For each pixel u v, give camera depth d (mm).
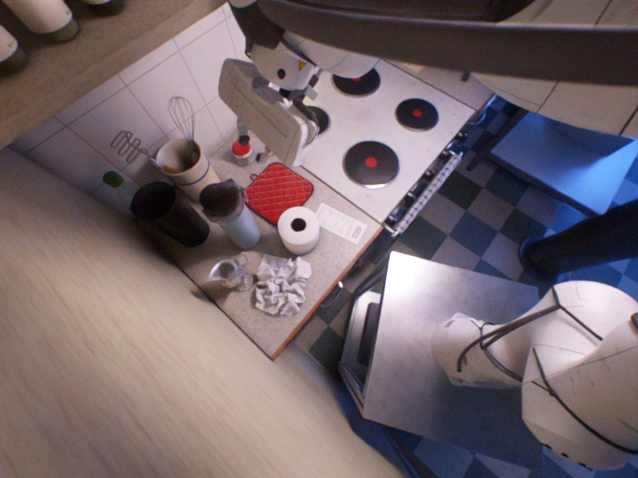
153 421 194
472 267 1621
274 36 214
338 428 587
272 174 806
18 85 248
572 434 301
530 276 1596
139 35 271
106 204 680
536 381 348
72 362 183
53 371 166
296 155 389
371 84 937
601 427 282
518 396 636
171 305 431
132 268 437
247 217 589
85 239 387
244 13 205
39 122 252
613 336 270
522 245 1645
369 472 490
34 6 235
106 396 181
